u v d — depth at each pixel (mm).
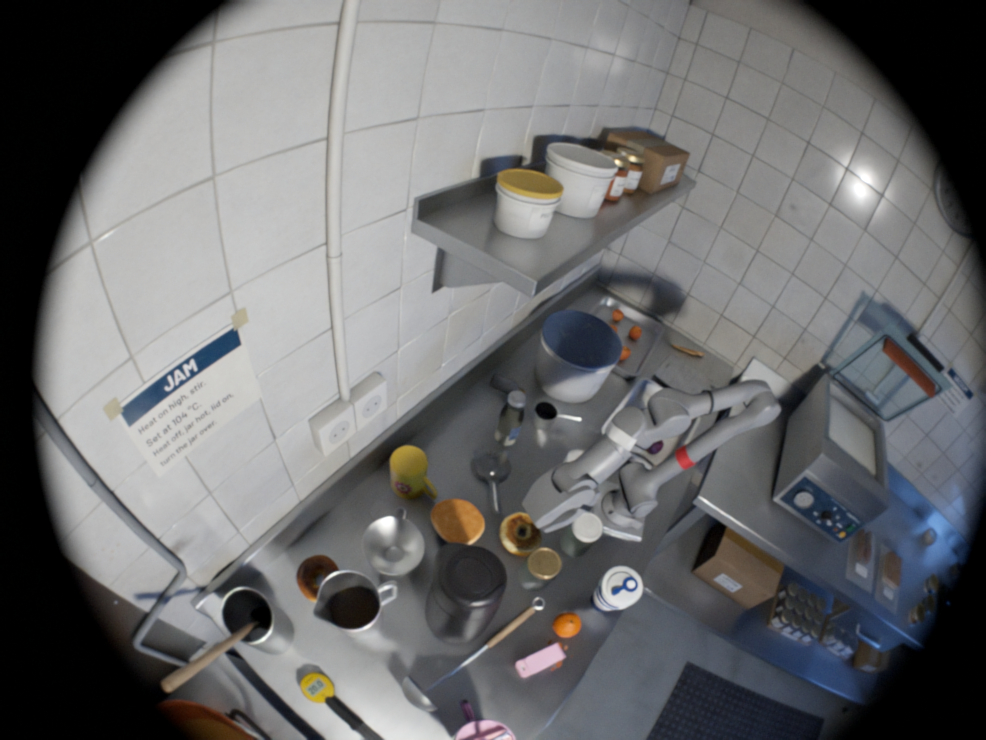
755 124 1059
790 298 1322
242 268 431
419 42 419
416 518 949
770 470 1265
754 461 1278
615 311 1572
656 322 1597
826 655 1404
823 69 783
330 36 318
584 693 1423
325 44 321
